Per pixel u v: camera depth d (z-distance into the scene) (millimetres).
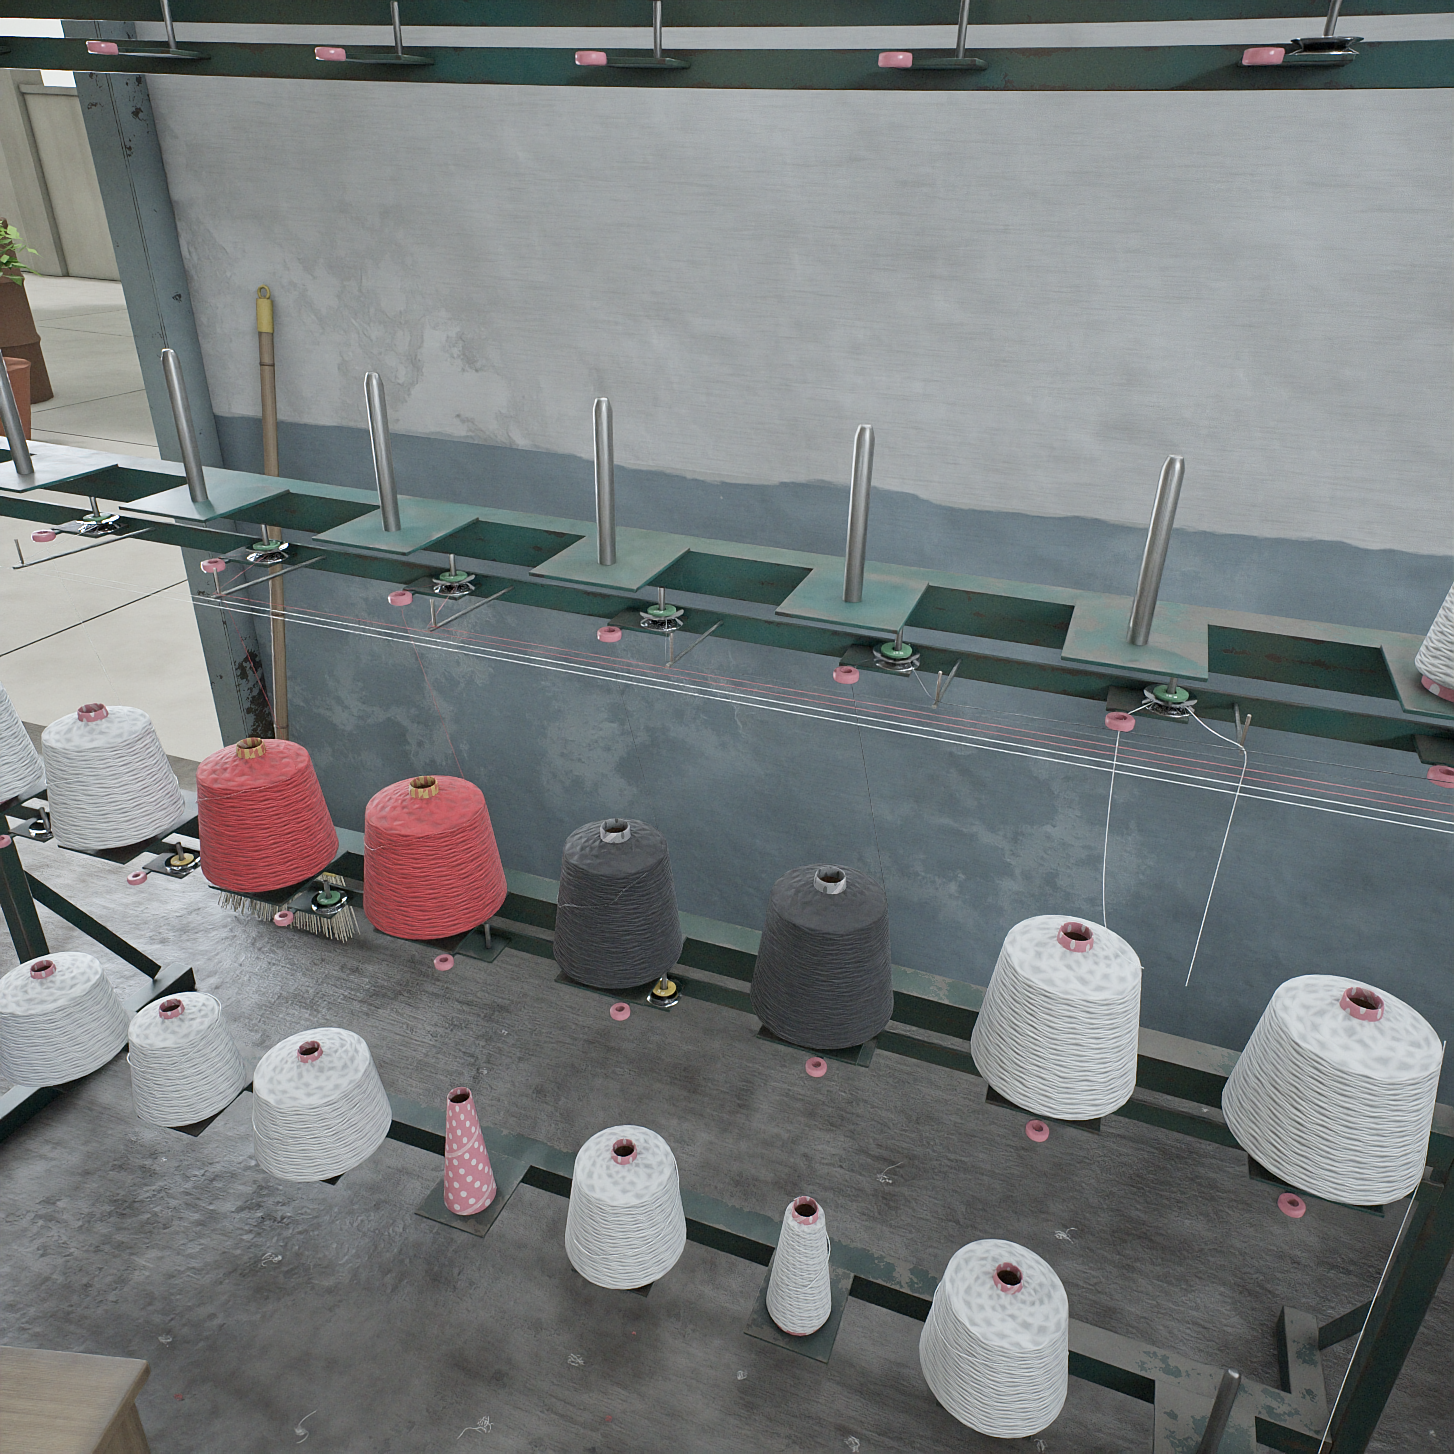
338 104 1671
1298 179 1307
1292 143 1295
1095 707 1658
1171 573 1539
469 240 1689
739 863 2015
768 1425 1357
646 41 1486
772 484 1685
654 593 1837
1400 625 1469
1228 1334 1478
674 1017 1971
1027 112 1370
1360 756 1557
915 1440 1347
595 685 1958
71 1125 1738
